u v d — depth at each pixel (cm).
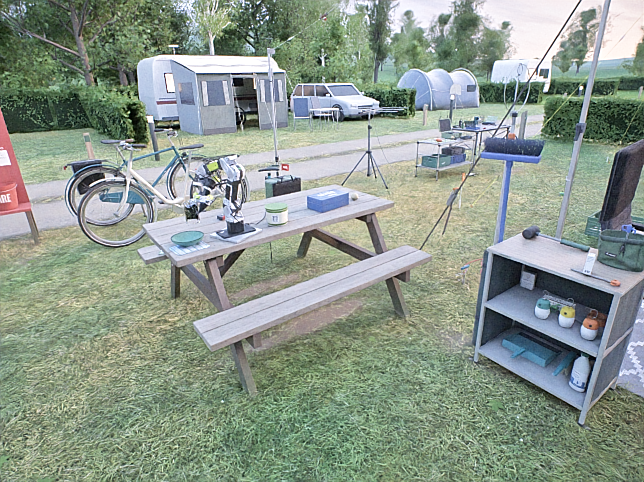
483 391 211.9
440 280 328.0
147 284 334.1
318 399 209.6
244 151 954.8
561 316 192.7
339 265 360.8
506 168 196.9
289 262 367.6
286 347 251.4
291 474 166.1
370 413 198.5
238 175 215.0
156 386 221.8
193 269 269.8
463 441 183.2
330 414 197.9
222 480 167.8
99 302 308.9
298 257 379.5
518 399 205.1
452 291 311.7
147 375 230.4
